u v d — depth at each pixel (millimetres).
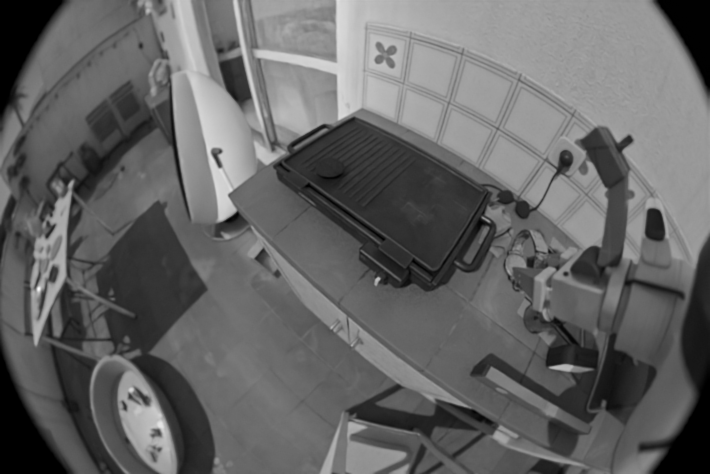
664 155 165
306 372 1090
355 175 506
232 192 560
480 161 614
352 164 526
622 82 182
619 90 201
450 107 562
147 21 1332
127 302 1156
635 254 340
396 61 557
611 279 110
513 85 397
